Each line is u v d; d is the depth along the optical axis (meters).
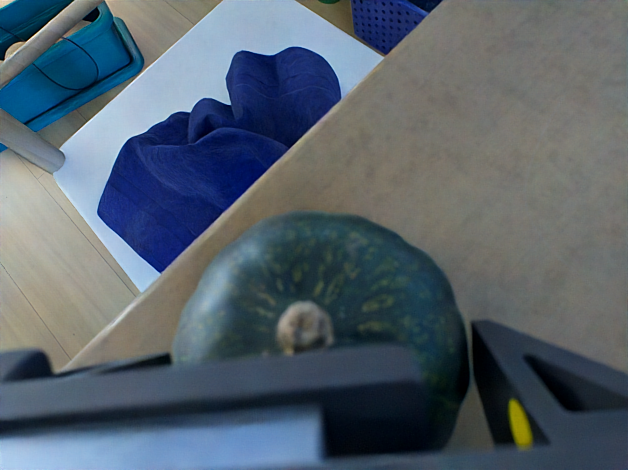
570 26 0.152
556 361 0.084
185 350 0.093
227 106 0.502
